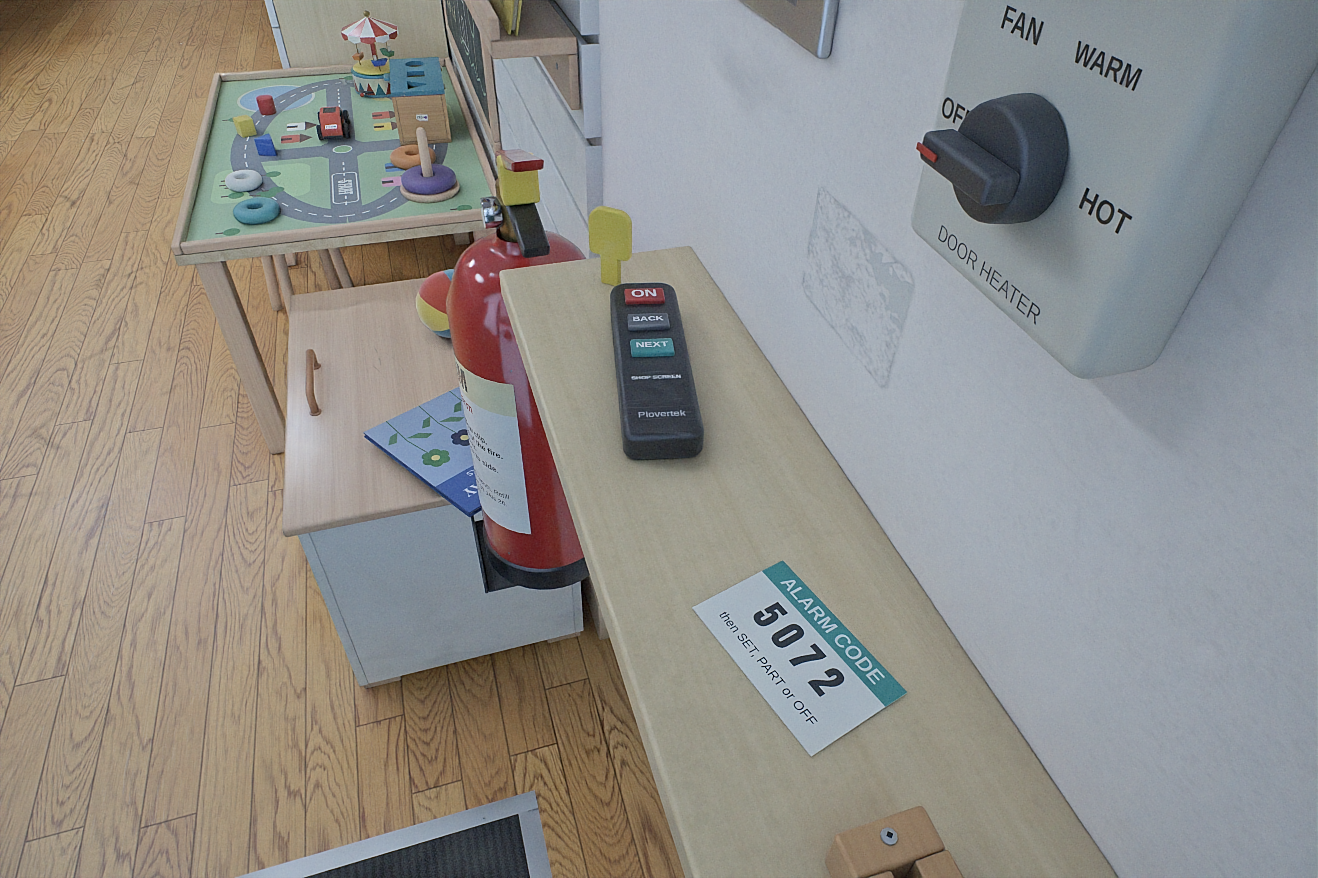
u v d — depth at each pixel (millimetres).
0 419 1831
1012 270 252
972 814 314
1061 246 231
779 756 329
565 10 823
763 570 398
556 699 1363
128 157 2852
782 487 442
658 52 627
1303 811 224
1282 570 217
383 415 1245
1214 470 231
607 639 1453
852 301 411
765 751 330
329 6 2089
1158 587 258
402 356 1357
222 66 3555
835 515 427
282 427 1737
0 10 4046
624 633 369
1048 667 317
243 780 1246
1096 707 295
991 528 335
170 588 1505
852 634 372
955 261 278
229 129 1828
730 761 326
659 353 493
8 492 1669
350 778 1254
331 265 2199
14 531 1594
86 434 1804
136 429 1821
